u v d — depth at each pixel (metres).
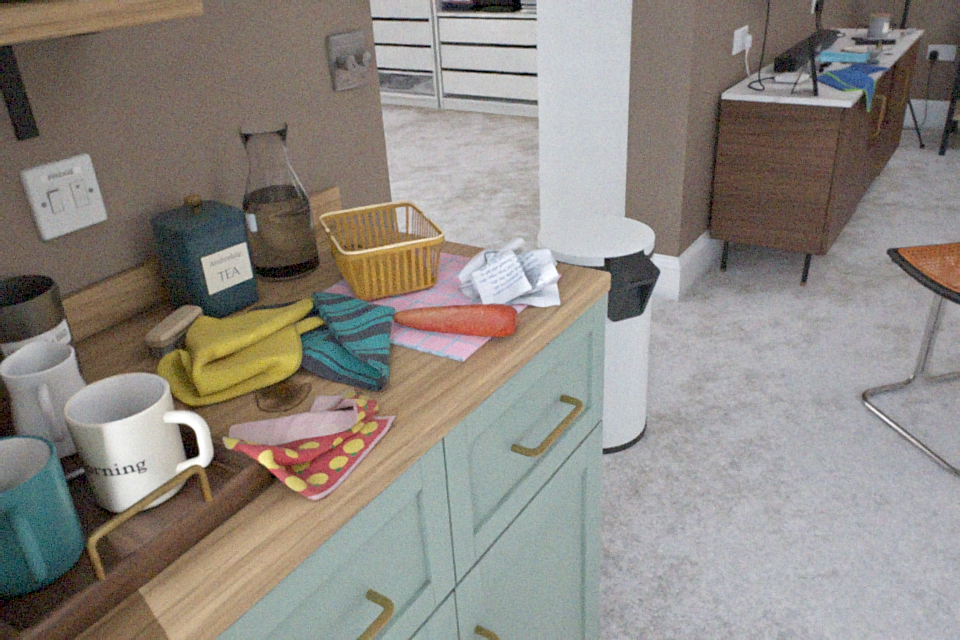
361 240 1.163
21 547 0.562
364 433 0.794
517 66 5.770
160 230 1.007
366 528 0.754
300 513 0.693
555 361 1.034
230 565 0.642
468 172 4.708
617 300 1.961
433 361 0.917
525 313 1.014
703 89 2.826
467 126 5.727
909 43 3.622
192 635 0.588
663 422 2.340
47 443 0.630
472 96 6.236
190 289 1.020
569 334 1.053
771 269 3.260
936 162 4.395
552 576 1.206
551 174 3.232
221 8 1.098
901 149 4.648
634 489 2.079
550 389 1.056
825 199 2.890
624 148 3.010
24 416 0.746
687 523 1.956
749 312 2.932
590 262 1.963
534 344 0.960
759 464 2.145
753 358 2.639
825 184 2.869
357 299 1.013
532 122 5.731
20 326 0.846
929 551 1.837
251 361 0.886
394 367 0.910
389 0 6.141
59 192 0.950
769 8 3.289
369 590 0.779
